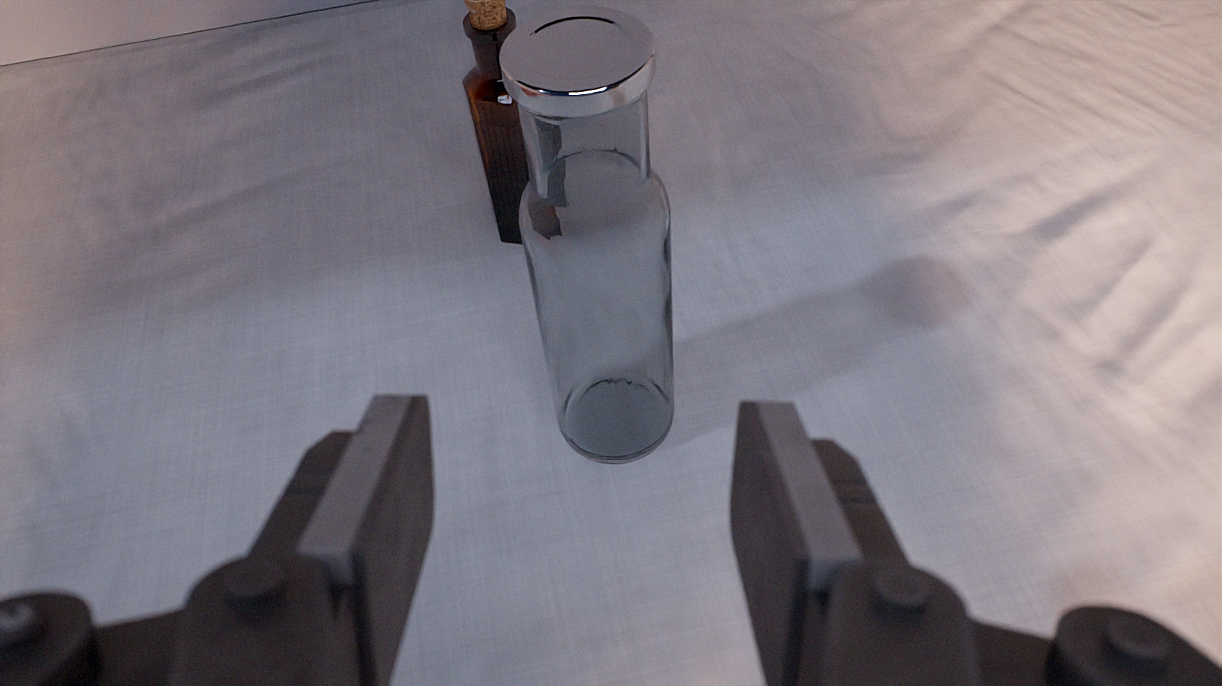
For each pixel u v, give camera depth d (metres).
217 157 0.564
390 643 0.101
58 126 0.597
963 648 0.077
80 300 0.492
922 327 0.441
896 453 0.397
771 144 0.537
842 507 0.105
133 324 0.478
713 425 0.413
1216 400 0.403
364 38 0.641
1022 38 0.588
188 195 0.543
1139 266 0.457
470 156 0.548
